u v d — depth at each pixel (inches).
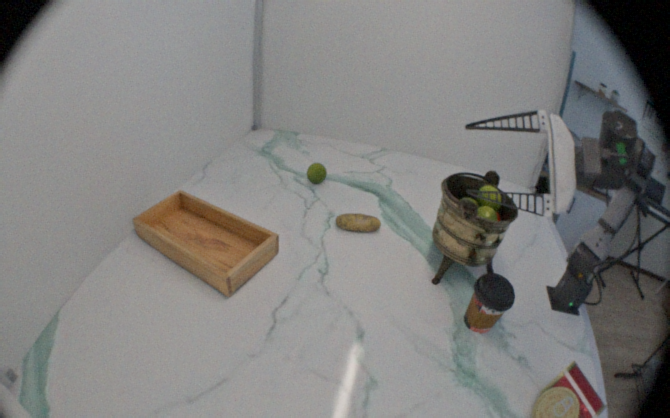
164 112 27.86
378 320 22.35
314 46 38.68
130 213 27.25
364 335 21.34
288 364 19.33
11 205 13.88
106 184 23.20
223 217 27.74
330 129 45.90
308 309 22.79
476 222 21.24
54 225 18.39
